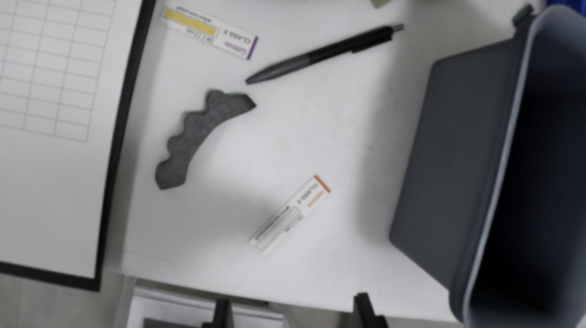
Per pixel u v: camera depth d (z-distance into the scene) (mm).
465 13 363
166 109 301
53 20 250
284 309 1126
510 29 380
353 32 334
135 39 272
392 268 372
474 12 366
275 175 331
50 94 256
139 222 305
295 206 337
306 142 334
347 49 325
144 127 298
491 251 351
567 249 283
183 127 306
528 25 231
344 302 363
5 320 1061
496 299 279
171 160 290
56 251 268
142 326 971
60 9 250
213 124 295
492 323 245
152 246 310
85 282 280
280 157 330
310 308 1338
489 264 348
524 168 334
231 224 325
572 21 231
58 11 250
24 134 253
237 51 309
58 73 255
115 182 296
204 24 299
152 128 299
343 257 356
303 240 344
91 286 282
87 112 265
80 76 260
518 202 333
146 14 271
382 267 369
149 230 308
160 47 294
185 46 299
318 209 344
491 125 260
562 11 225
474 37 369
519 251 321
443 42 359
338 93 337
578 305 268
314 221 345
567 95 308
